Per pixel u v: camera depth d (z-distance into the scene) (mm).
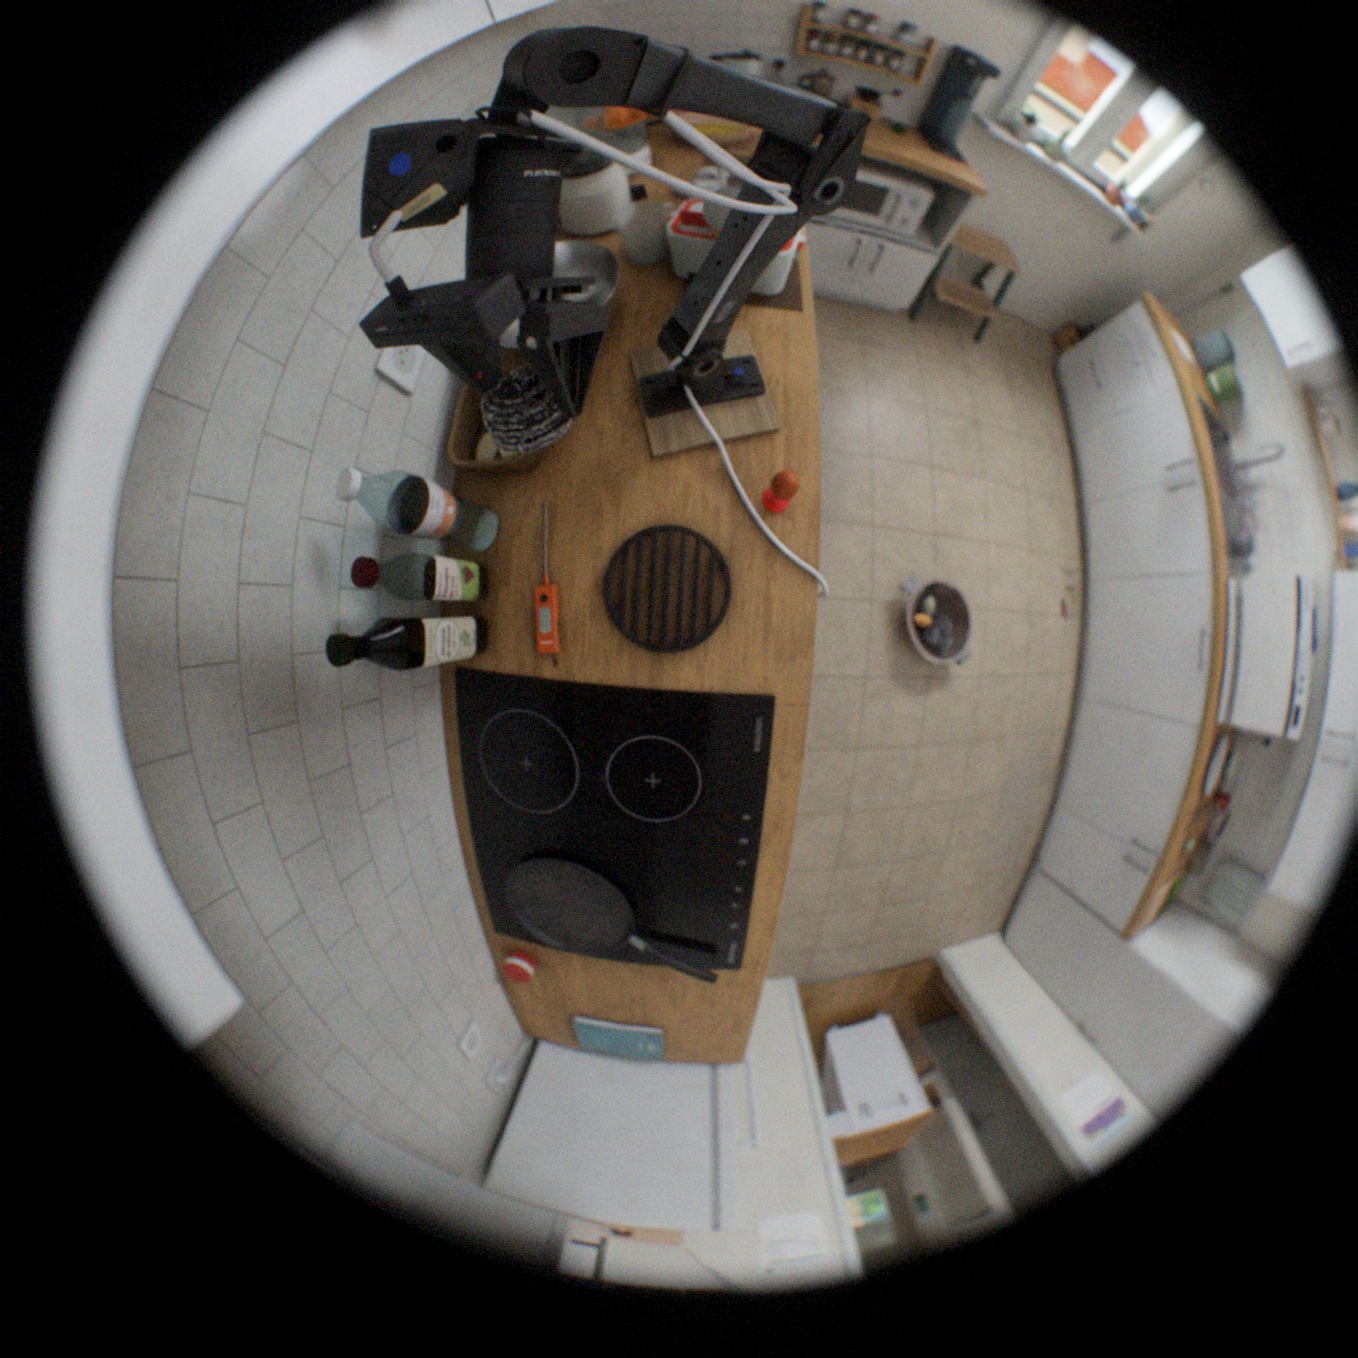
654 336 560
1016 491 1460
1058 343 1435
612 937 550
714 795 555
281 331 161
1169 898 524
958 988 1162
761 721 555
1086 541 1427
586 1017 560
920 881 1460
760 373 542
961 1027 1313
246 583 196
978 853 1460
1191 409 579
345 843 293
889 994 1460
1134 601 1064
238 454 161
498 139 89
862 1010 1460
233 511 169
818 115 124
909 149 560
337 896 247
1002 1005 893
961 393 1460
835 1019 1460
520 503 560
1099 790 1106
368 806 354
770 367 560
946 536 1460
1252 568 487
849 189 209
